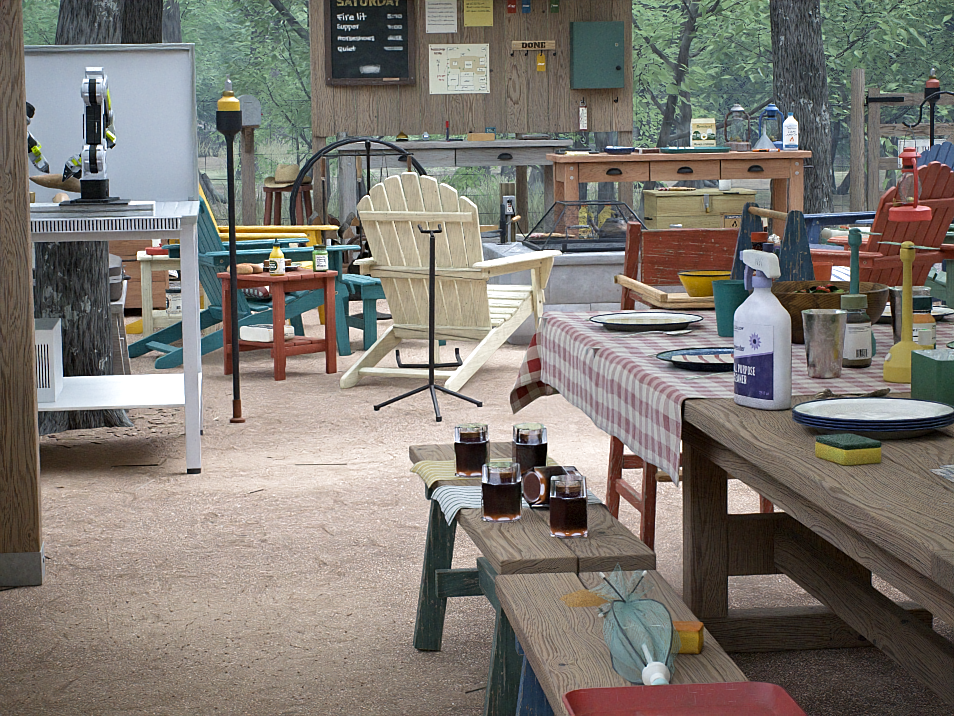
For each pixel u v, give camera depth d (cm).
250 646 550.4
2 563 618.3
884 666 523.4
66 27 882.3
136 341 1126.9
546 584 402.6
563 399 959.4
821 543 536.6
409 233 1011.0
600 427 485.0
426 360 1097.5
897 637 445.2
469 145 1572.4
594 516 464.0
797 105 1592.7
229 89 892.4
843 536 343.3
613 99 1637.5
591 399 495.5
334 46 1605.7
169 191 871.1
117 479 782.1
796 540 519.4
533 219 2060.2
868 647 540.8
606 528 451.6
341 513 716.3
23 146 606.7
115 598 603.5
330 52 1604.8
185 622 575.7
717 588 534.2
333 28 1604.1
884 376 433.9
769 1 1601.1
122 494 754.8
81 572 636.1
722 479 531.3
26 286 610.9
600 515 464.9
